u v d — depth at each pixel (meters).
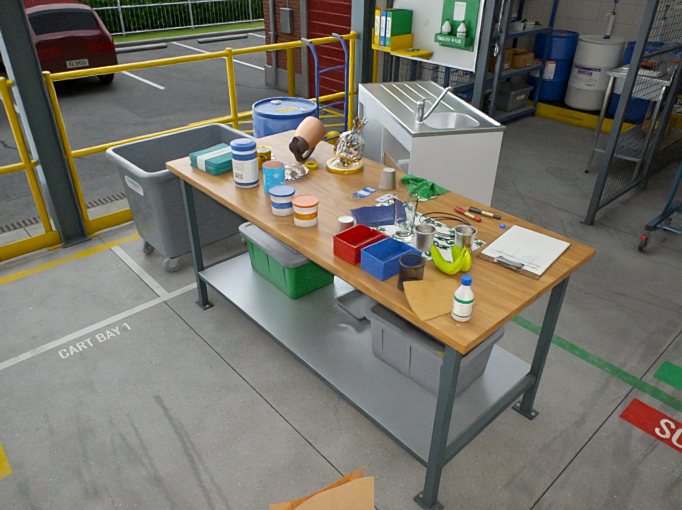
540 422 2.308
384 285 1.692
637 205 4.214
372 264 1.717
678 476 2.085
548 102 6.325
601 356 2.680
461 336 1.481
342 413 2.337
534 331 2.842
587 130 5.855
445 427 1.723
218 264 2.933
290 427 2.267
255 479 2.048
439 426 1.723
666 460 2.148
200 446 2.176
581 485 2.045
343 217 1.923
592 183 4.582
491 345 2.047
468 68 4.201
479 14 3.972
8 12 2.887
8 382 2.470
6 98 3.023
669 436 2.252
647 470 2.106
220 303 3.021
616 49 5.654
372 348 2.352
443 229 2.021
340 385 2.156
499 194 4.359
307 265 2.589
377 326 2.201
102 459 2.116
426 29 4.370
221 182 2.377
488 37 3.986
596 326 2.887
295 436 2.226
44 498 1.967
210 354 2.653
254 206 2.171
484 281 1.720
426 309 1.577
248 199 2.228
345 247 1.786
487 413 2.045
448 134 3.103
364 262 1.747
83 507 1.939
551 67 6.129
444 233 1.993
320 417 2.316
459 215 2.126
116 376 2.513
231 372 2.546
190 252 3.500
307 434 2.236
